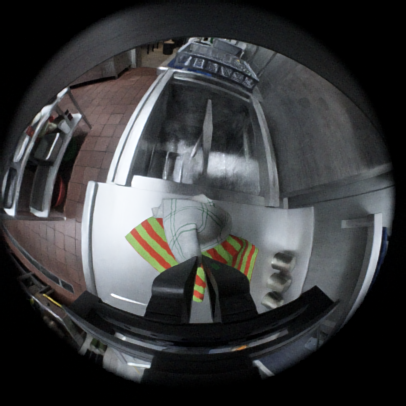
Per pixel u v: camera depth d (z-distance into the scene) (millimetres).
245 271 291
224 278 57
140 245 234
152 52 1607
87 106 974
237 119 653
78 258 711
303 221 302
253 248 297
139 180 293
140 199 259
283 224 369
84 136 936
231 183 671
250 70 466
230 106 573
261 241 327
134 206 252
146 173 636
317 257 215
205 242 243
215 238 248
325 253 190
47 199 488
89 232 198
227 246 257
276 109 378
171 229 171
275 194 376
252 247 296
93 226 212
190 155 736
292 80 237
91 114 989
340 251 138
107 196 236
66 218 748
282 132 365
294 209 352
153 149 678
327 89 108
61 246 652
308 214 286
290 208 390
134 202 253
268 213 353
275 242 344
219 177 762
